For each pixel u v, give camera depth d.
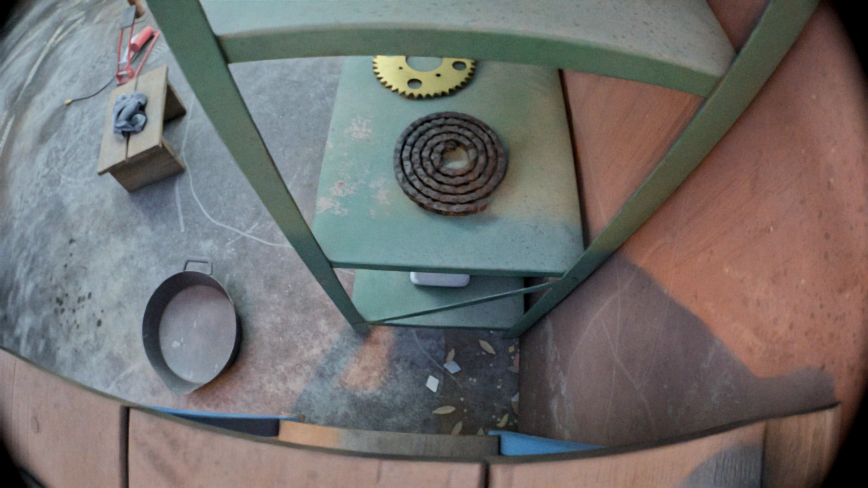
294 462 0.168
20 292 1.019
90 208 1.151
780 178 0.202
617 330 0.469
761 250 0.223
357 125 0.647
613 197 0.506
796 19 0.143
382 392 0.969
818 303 0.159
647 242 0.410
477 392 0.970
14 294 1.014
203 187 1.176
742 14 0.216
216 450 0.168
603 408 0.477
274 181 0.365
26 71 1.522
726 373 0.248
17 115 1.375
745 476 0.156
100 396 0.172
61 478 0.147
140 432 0.167
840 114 0.135
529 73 0.694
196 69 0.231
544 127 0.649
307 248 0.512
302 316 1.037
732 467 0.159
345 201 0.597
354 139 0.636
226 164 1.206
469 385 0.977
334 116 0.654
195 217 1.138
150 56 1.427
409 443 0.762
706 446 0.166
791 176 0.190
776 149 0.204
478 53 0.228
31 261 1.068
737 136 0.250
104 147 1.008
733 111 0.231
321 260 0.550
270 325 1.026
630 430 0.393
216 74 0.237
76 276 1.056
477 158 0.625
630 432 0.392
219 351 0.991
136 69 1.402
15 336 0.952
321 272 0.596
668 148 0.364
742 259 0.246
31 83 1.464
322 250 0.569
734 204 0.258
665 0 0.235
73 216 1.140
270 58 0.232
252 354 0.995
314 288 1.065
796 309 0.180
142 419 0.170
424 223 0.585
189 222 1.132
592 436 0.495
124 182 1.112
